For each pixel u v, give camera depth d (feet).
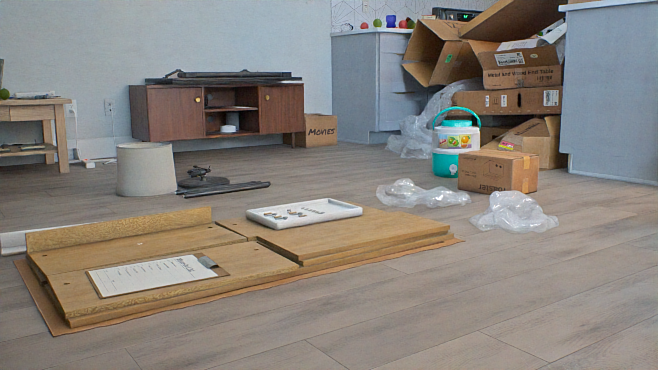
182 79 12.277
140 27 13.522
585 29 10.231
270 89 14.084
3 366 3.675
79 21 12.771
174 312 4.502
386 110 15.382
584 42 10.273
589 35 10.183
